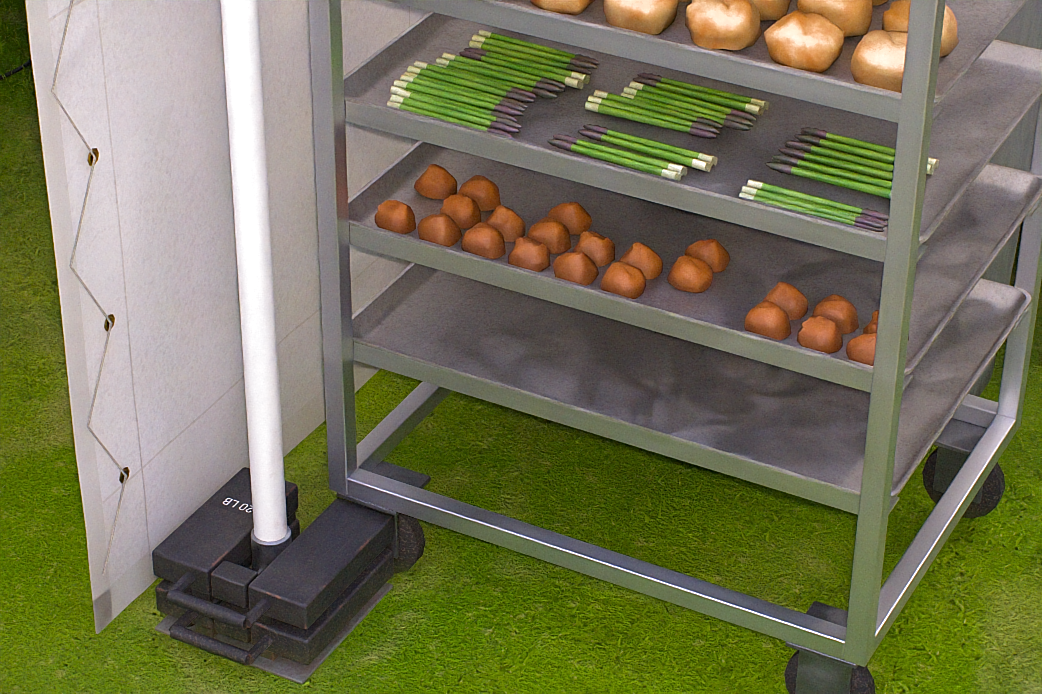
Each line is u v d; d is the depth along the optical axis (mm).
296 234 2954
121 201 2593
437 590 2892
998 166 2778
